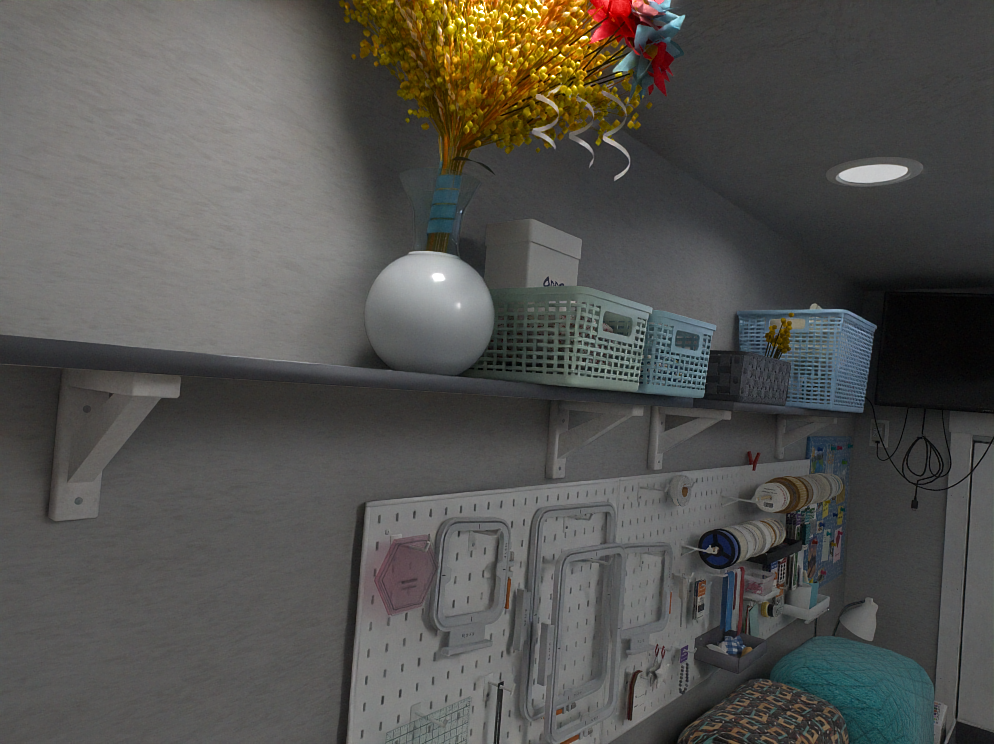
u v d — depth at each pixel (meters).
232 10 0.750
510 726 1.150
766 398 1.505
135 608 0.699
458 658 1.044
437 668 1.010
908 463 2.786
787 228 2.025
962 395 2.479
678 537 1.610
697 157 1.499
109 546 0.677
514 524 1.134
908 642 2.743
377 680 0.922
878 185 1.568
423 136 0.971
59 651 0.648
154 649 0.715
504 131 0.760
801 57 1.041
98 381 0.574
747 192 1.715
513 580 1.139
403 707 0.961
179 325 0.721
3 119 0.596
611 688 1.281
